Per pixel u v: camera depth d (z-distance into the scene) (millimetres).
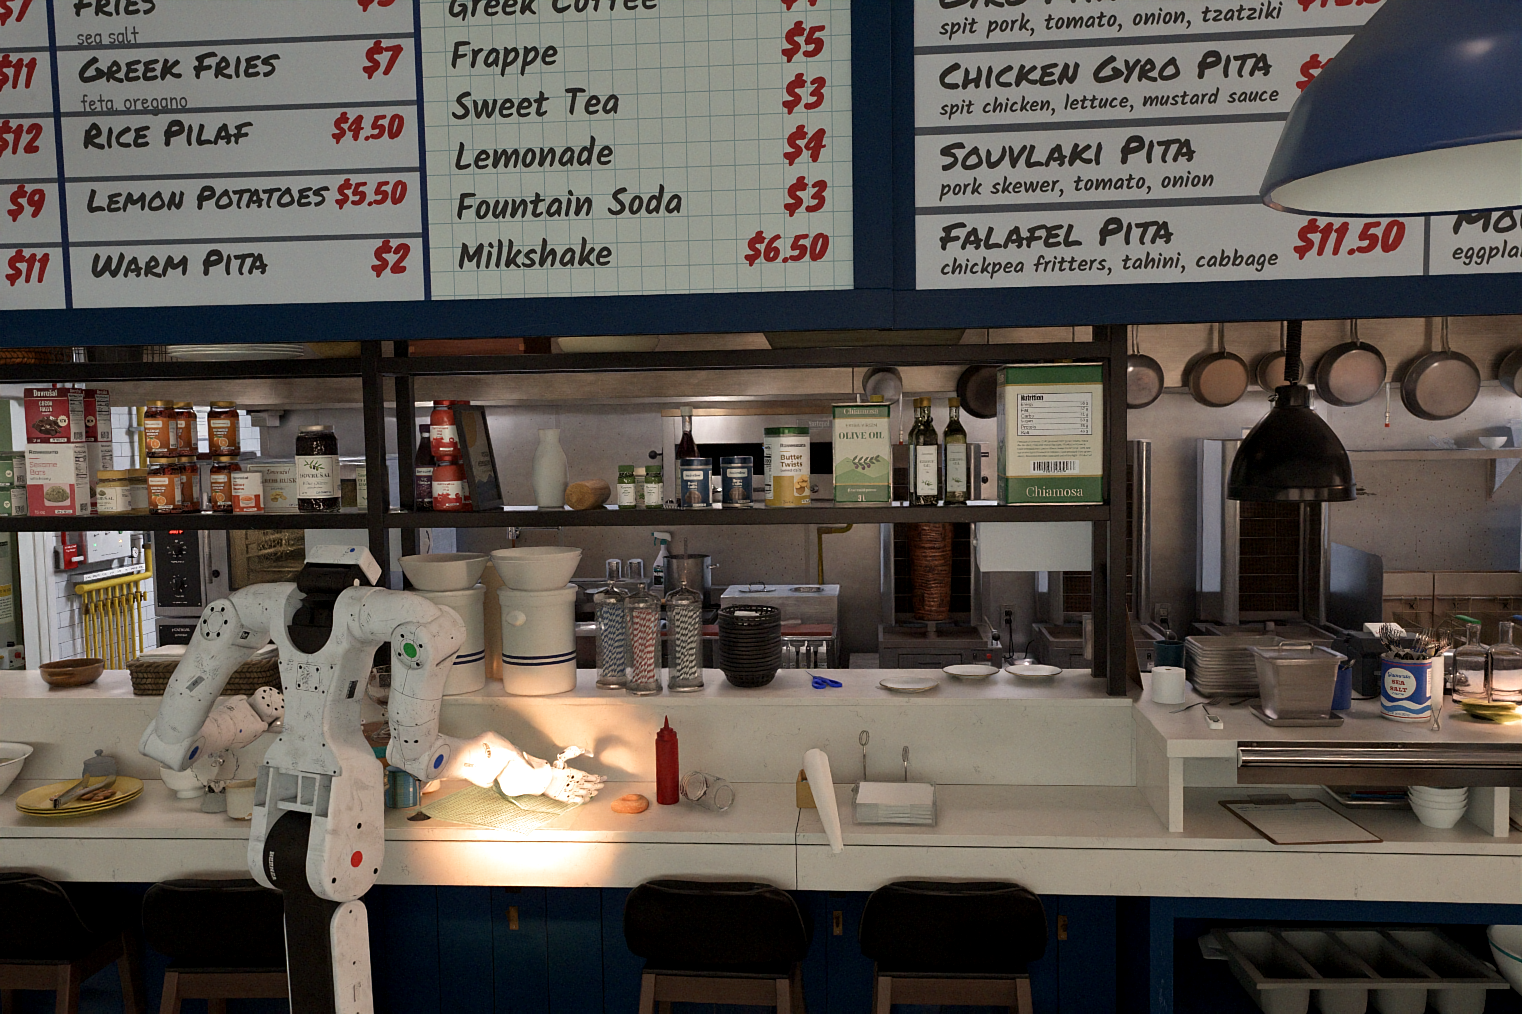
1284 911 2731
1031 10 2388
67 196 2536
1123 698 3056
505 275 2472
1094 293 2406
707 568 5851
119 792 3113
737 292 2425
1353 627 5531
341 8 2461
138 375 3238
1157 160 2389
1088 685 3211
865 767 3068
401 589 5469
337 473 3312
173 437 3295
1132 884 2718
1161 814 2808
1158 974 2764
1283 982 2734
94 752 3237
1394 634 2938
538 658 3188
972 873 2746
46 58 2519
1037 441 3068
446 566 3179
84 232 2539
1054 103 2397
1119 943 3108
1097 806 2926
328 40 2468
